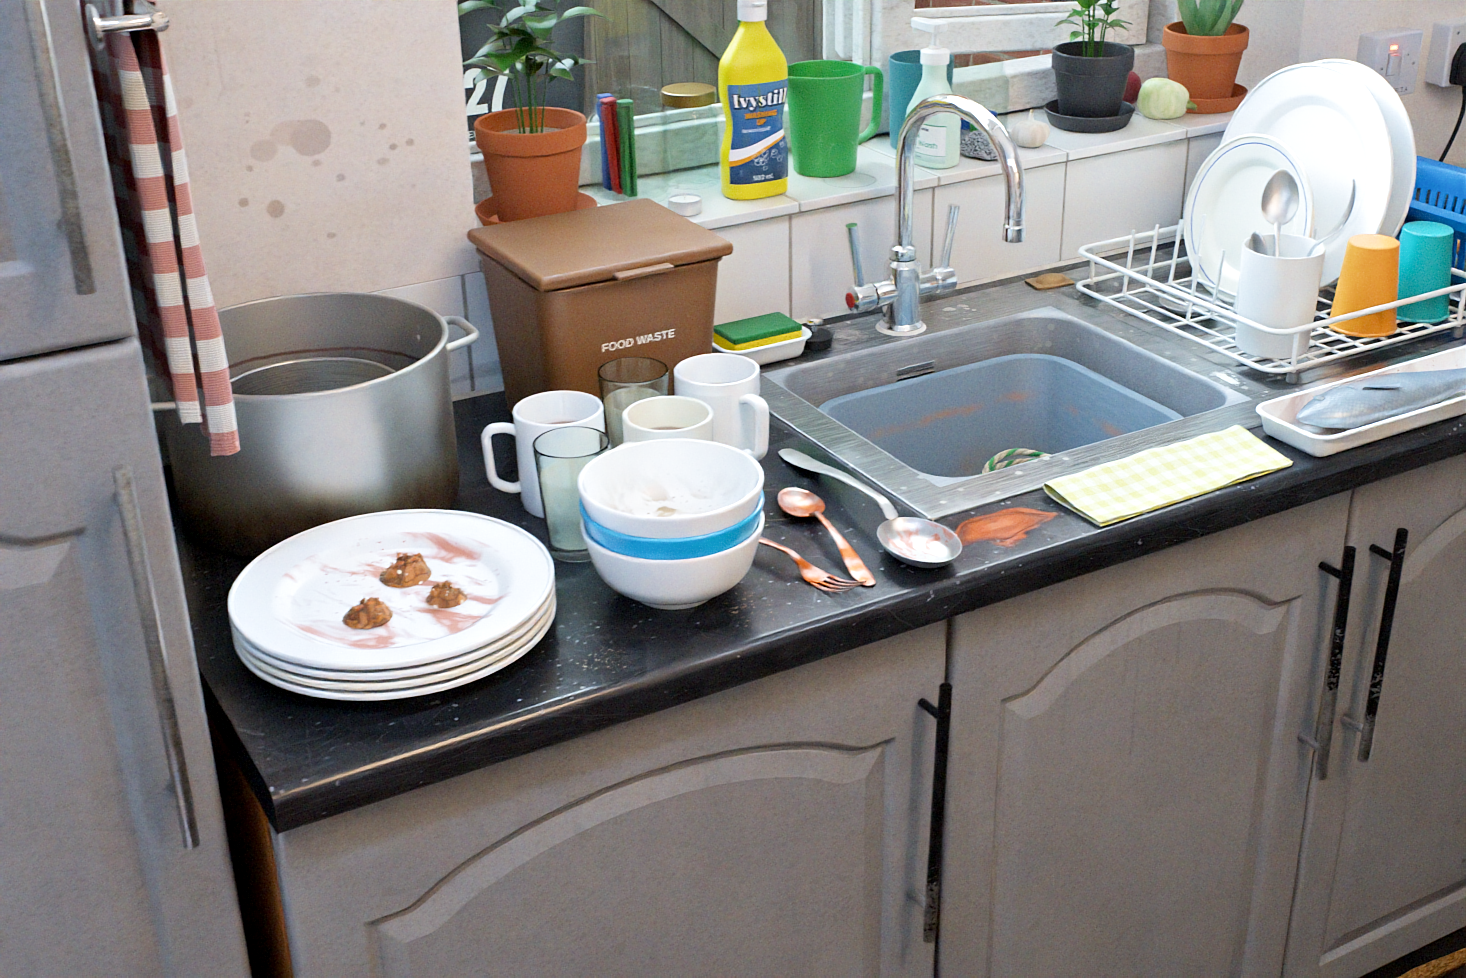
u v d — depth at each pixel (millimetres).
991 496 1678
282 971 1434
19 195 1095
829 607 1501
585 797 1468
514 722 1361
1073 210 2254
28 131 1083
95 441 1176
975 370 2065
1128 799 1822
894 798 1647
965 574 1549
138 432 1188
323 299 1748
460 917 1444
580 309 1711
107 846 1295
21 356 1135
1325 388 1835
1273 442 1781
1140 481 1692
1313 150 2131
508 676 1411
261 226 1742
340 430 1542
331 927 1382
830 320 2112
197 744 1298
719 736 1509
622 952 1548
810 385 1992
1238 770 1897
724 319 2053
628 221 1825
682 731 1486
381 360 1767
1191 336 2008
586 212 1855
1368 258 1967
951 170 2135
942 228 2161
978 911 1768
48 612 1205
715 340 1985
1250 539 1761
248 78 1683
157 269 1206
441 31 1759
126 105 1164
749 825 1567
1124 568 1684
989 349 2104
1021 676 1670
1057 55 2262
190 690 1279
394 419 1570
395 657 1348
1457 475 1892
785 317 2004
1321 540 1818
